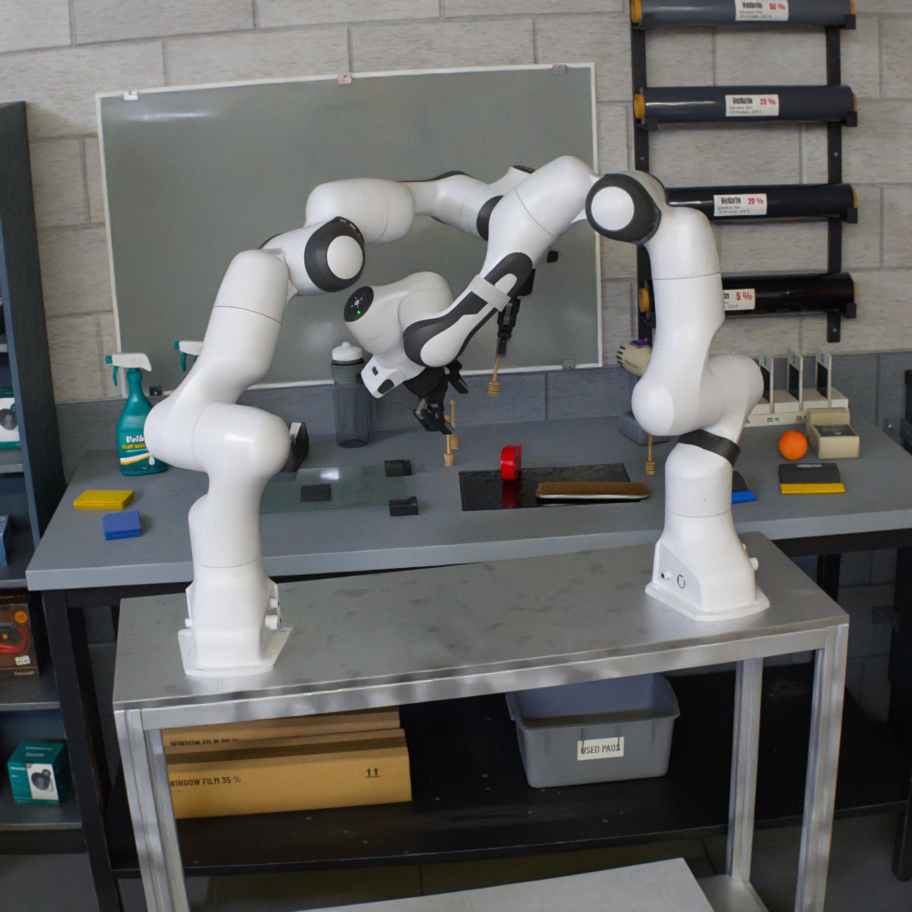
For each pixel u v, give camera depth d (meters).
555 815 3.005
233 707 2.153
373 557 2.660
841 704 2.335
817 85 3.120
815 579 3.576
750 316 3.359
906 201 3.301
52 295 3.224
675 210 2.270
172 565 2.637
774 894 3.024
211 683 2.170
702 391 2.273
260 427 2.147
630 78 3.173
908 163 3.274
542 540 2.675
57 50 3.059
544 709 3.305
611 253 3.291
